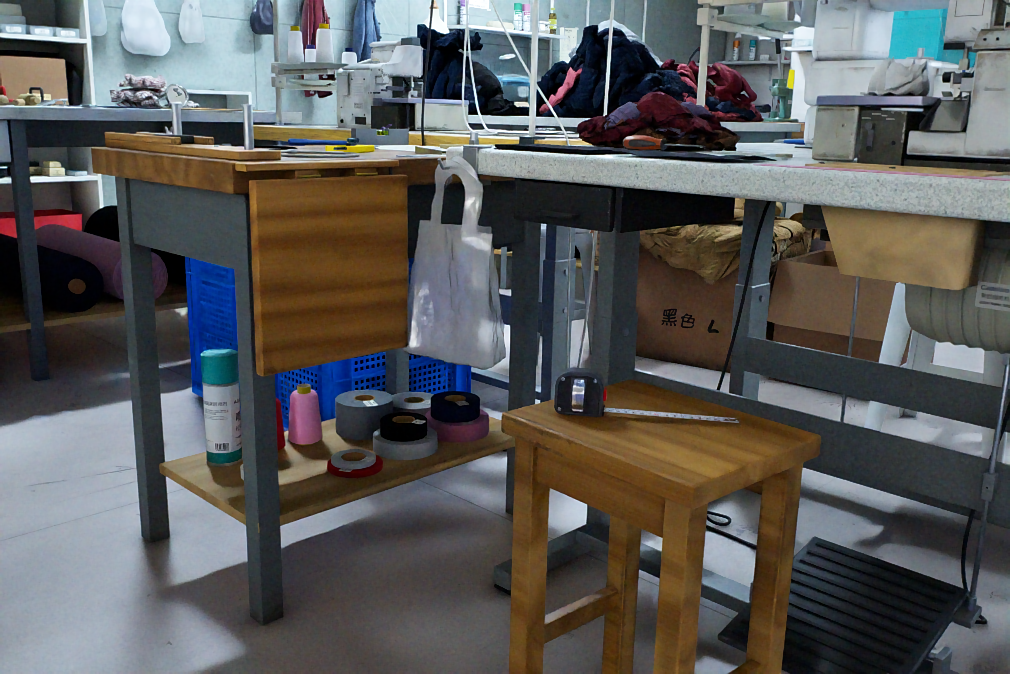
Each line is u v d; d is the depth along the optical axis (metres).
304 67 2.664
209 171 1.325
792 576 1.449
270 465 1.441
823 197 1.062
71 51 4.694
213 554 1.719
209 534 1.799
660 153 1.329
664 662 1.021
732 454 1.029
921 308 1.354
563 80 4.225
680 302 3.068
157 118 2.852
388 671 1.374
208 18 5.378
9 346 3.140
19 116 2.573
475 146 1.442
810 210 1.247
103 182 5.118
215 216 1.409
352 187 1.369
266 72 5.706
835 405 2.712
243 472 1.604
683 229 2.994
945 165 1.143
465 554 1.743
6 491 1.974
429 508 1.941
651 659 1.421
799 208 5.827
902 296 2.302
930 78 1.689
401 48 2.649
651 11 8.318
